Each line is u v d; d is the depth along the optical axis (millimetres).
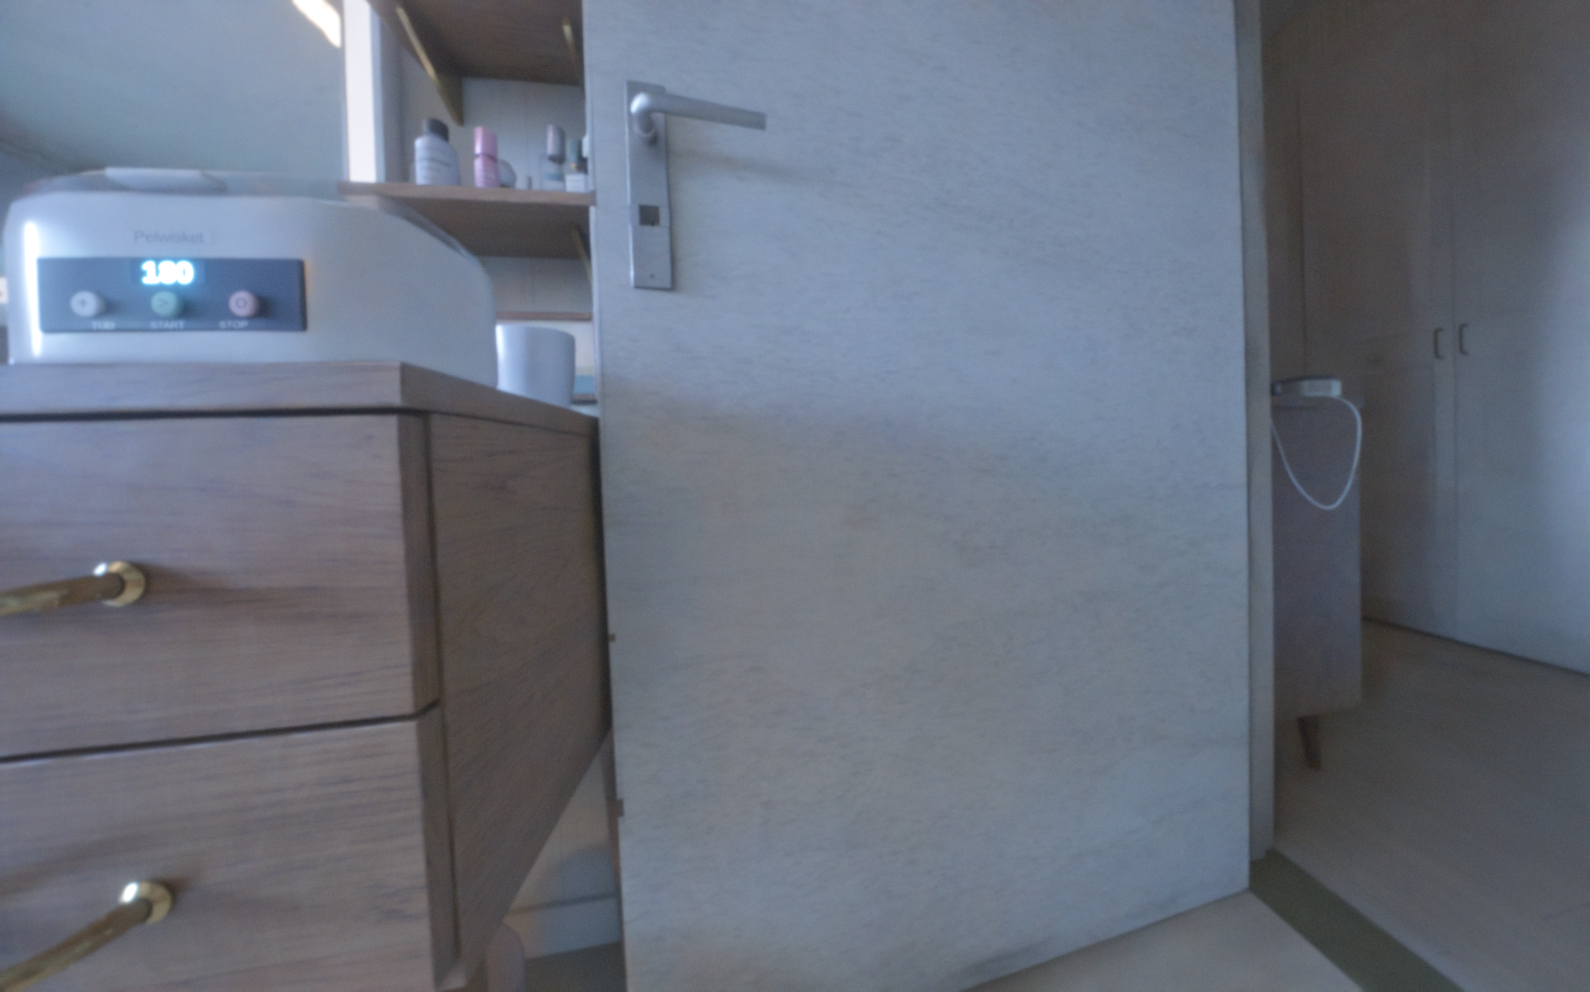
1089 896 629
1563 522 1318
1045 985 595
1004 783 594
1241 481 687
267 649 217
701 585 498
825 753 535
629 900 485
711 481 500
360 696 225
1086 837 627
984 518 581
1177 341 653
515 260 642
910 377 554
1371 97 1699
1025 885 604
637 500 482
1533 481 1370
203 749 213
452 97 604
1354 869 736
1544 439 1347
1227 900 697
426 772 234
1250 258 738
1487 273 1442
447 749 248
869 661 546
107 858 207
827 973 539
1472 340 1482
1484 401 1462
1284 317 2030
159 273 233
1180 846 668
